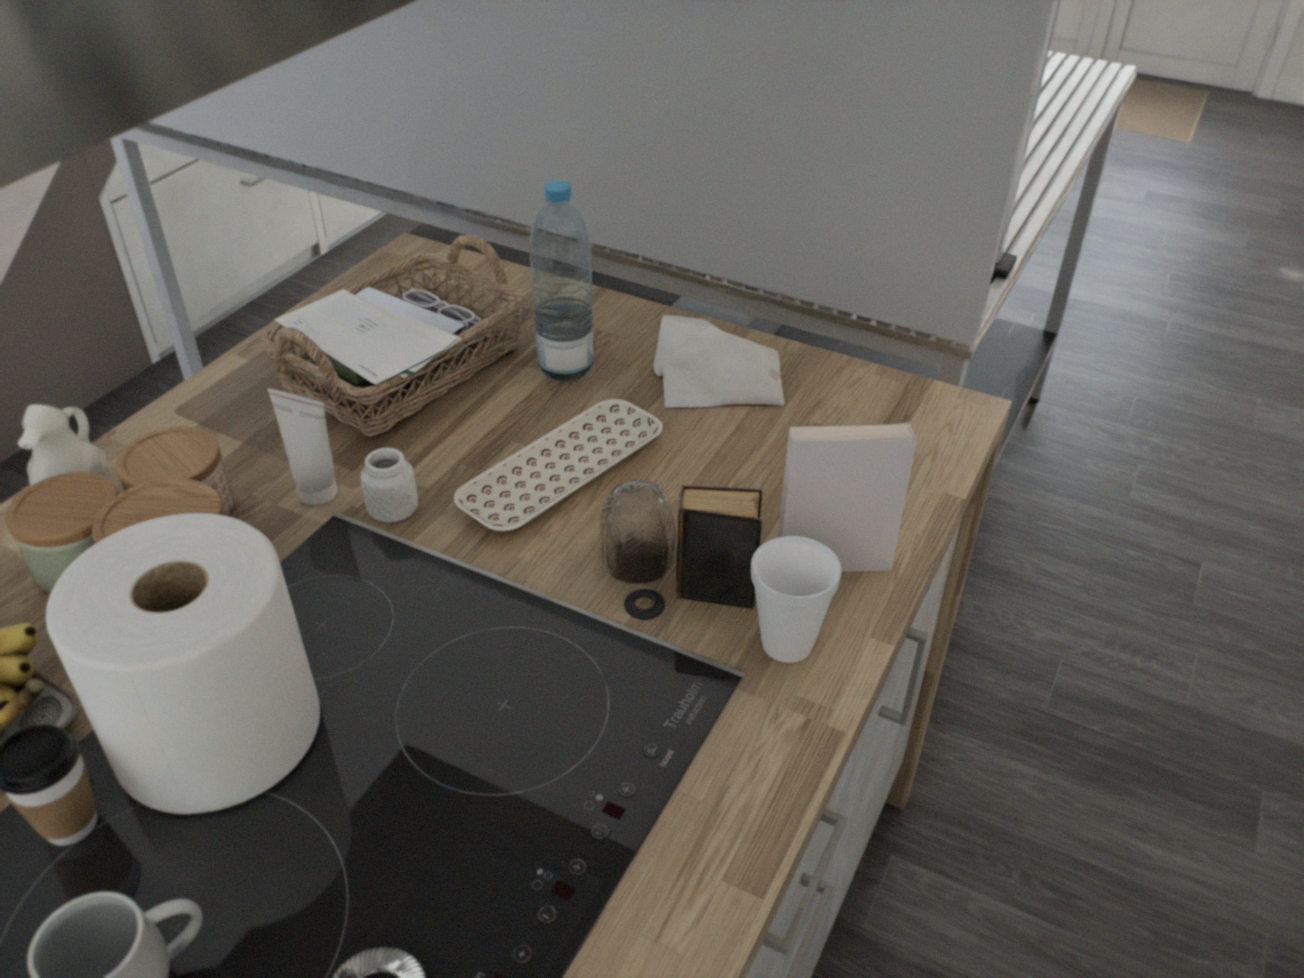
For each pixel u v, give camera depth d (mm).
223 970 917
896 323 1679
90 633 927
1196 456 2915
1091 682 2332
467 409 1516
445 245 1866
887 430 1178
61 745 957
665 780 1062
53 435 1276
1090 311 3461
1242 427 3013
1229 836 2057
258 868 987
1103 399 3105
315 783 1055
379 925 948
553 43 1689
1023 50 1379
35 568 1217
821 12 1470
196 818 1025
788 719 1123
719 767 1078
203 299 3280
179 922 948
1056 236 3834
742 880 988
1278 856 2026
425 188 1977
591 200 1819
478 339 1534
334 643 1188
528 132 1803
